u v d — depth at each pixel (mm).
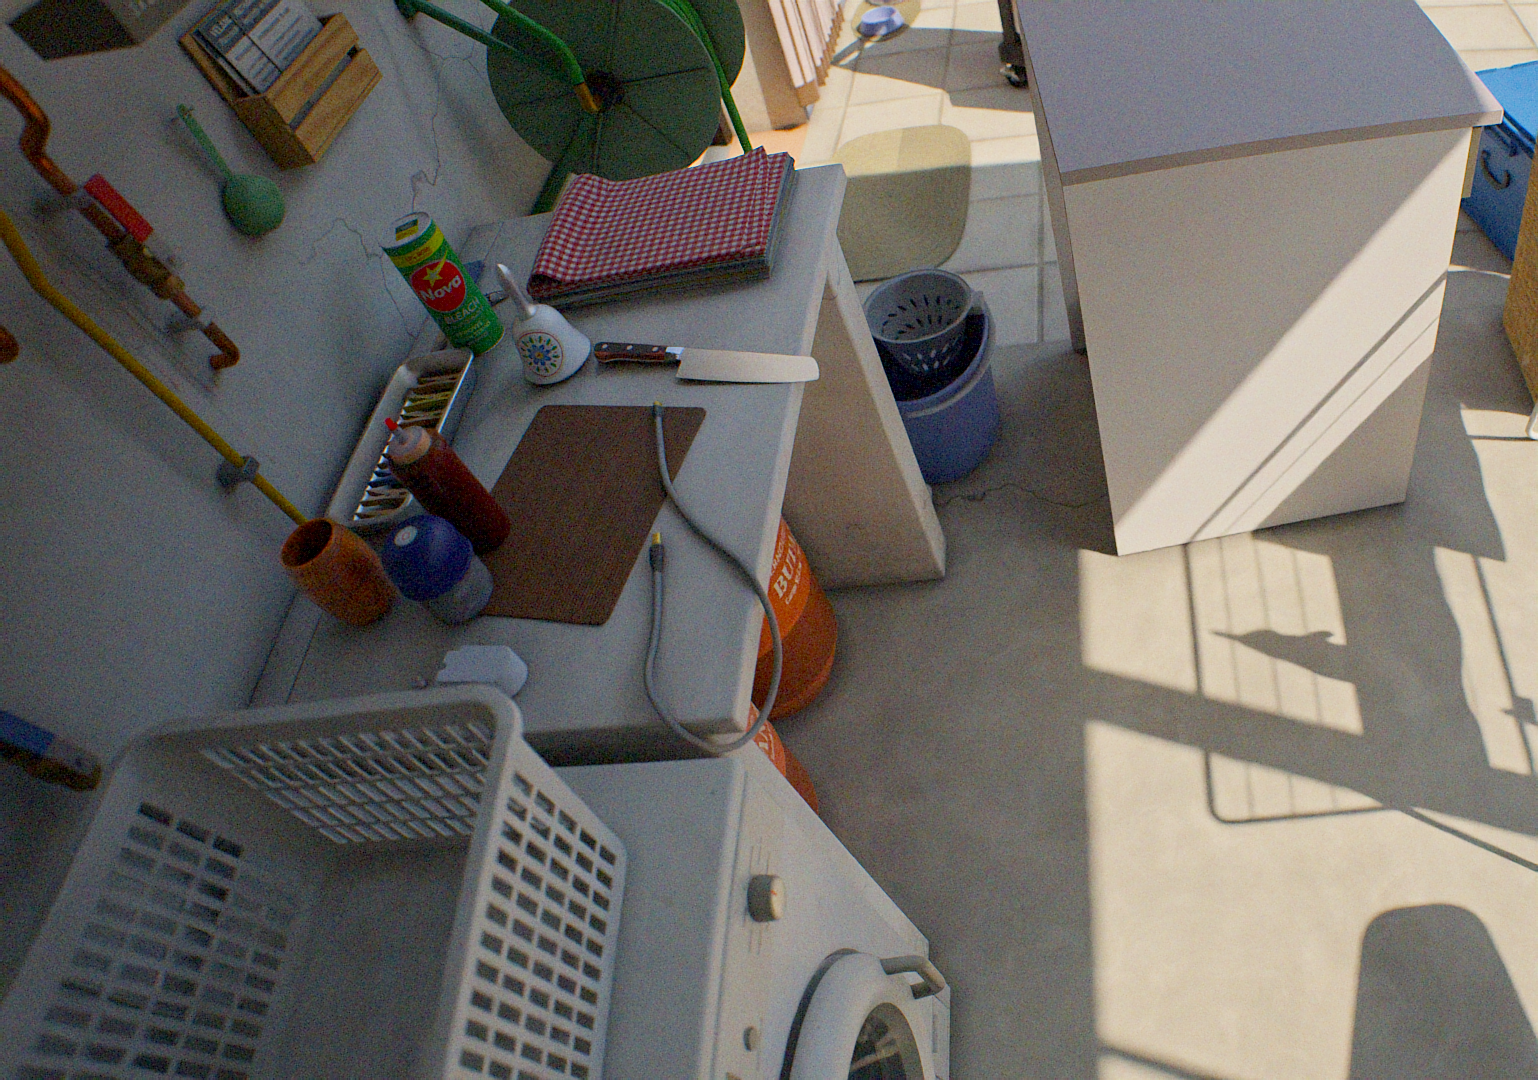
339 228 1112
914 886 1693
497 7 1187
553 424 1123
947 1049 1518
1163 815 1731
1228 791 1746
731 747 945
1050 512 2100
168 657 860
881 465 1748
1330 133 1336
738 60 1551
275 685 957
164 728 684
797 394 1134
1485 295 2363
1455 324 2315
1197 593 1967
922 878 1700
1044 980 1594
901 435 1769
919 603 2003
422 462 915
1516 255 2156
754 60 2819
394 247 1063
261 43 969
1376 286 1573
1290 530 2031
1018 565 2034
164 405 871
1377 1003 1534
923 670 1920
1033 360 2345
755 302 1209
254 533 974
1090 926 1637
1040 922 1646
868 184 2783
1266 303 1565
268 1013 755
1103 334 1561
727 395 1124
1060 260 2134
